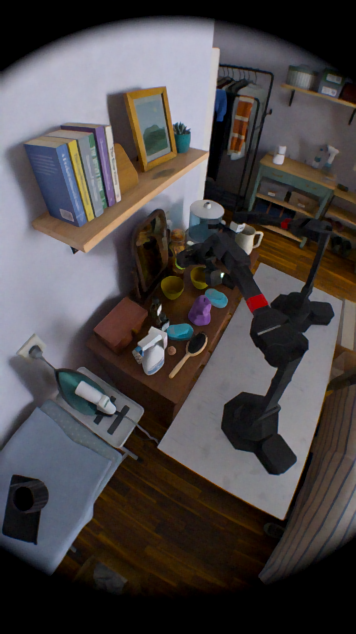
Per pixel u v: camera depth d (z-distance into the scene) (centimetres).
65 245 63.6
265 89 189.0
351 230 236.6
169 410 100.9
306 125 194.7
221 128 192.2
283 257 247.8
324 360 89.6
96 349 89.4
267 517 118.3
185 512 121.6
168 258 98.3
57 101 40.1
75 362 95.3
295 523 89.6
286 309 96.7
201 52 68.2
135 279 91.1
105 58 42.5
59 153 35.1
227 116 179.9
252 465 68.6
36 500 49.7
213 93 92.4
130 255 97.5
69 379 57.4
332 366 175.0
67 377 57.3
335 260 249.1
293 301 96.5
